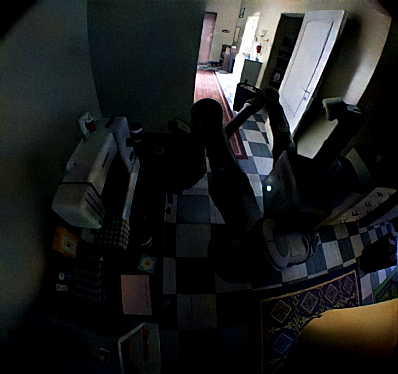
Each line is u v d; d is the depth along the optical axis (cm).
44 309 27.4
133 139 56.4
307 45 103.1
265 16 176.5
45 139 39.8
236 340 90.1
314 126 143.7
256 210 26.0
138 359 41.6
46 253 40.3
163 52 59.5
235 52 381.2
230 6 281.6
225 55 391.3
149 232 49.0
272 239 21.5
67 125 52.7
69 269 44.4
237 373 71.1
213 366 75.1
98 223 38.5
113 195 57.1
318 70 97.0
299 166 52.7
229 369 73.7
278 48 192.5
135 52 56.5
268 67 227.9
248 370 72.7
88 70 54.8
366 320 44.6
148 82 73.0
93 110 73.0
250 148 210.1
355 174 43.5
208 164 183.5
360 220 148.0
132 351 43.5
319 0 53.0
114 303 42.3
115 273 48.5
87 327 30.4
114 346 26.0
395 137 91.5
